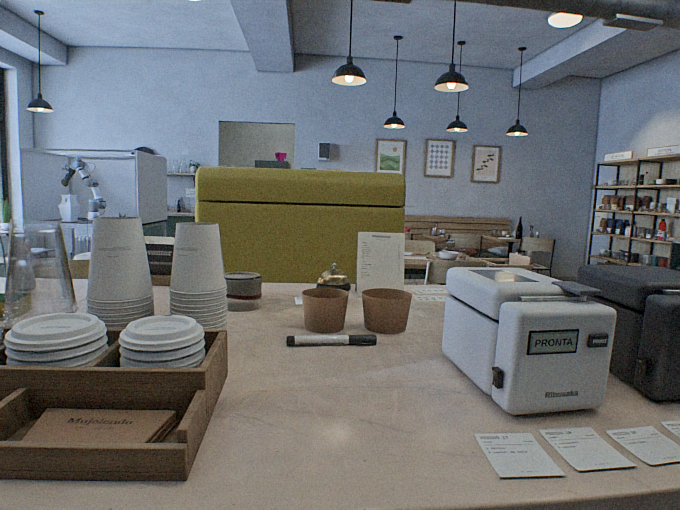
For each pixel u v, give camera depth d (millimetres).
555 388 424
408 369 551
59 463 305
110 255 544
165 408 387
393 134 6010
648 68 5237
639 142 5421
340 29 4839
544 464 351
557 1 2852
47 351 389
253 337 655
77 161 4327
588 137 6271
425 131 6044
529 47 5112
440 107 6013
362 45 5344
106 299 545
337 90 5855
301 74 5781
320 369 543
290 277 1659
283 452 362
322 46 5428
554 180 6319
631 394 487
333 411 436
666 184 4703
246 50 5649
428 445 379
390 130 5998
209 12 4430
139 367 401
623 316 514
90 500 289
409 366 562
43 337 388
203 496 302
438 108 6013
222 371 476
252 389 479
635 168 5479
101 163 5027
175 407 388
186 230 556
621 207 5515
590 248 5905
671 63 4867
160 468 314
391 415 432
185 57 5612
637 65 5427
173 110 5697
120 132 5674
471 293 507
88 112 5597
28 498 285
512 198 6300
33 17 4482
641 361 469
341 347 625
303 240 1646
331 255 1664
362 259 945
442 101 6004
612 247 5913
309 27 4805
